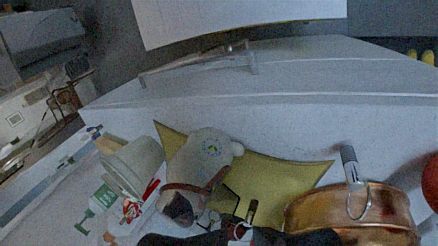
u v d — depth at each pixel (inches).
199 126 7.37
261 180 7.69
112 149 10.74
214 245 2.64
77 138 54.34
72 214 18.90
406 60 6.14
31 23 31.42
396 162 4.09
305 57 10.18
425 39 16.44
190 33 12.69
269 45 19.49
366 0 19.21
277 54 12.85
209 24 11.62
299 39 20.85
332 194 5.62
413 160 3.70
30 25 31.17
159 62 48.38
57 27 39.46
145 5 12.54
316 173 5.92
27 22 30.27
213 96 7.37
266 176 7.33
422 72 4.49
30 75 39.70
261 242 2.76
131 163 7.78
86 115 14.69
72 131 60.58
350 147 4.31
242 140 6.75
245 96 6.34
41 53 36.89
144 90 12.58
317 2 7.78
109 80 67.13
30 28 31.22
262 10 9.55
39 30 33.98
